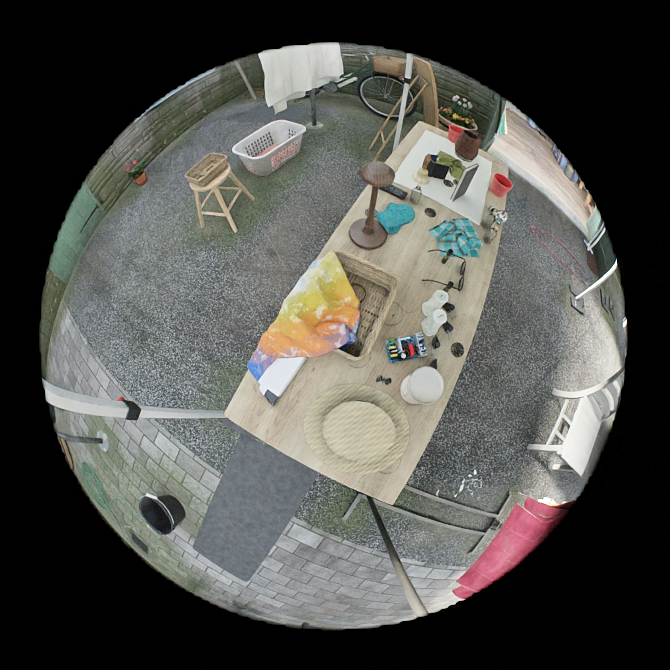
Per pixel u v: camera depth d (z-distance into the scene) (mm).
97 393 1534
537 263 1777
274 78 865
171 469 1422
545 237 1855
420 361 857
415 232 978
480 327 1641
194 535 1297
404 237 971
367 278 917
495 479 1388
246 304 1689
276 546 1308
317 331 819
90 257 1865
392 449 788
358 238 947
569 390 1510
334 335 806
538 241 1837
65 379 1547
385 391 836
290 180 1953
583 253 1848
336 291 876
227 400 1542
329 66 1069
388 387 838
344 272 864
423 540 1303
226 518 1349
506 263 1766
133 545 1148
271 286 1716
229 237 1820
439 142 1143
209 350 1617
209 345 1625
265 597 1155
